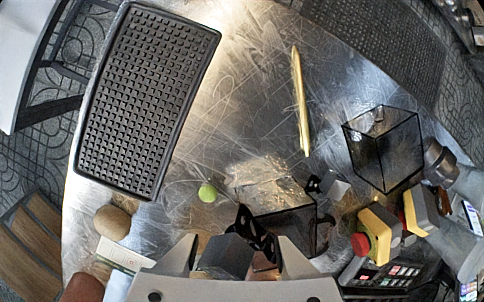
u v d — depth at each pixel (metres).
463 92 1.430
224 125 0.293
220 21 0.258
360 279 0.380
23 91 0.321
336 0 1.106
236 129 0.297
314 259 0.378
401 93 0.318
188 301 0.094
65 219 0.294
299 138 0.312
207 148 0.298
